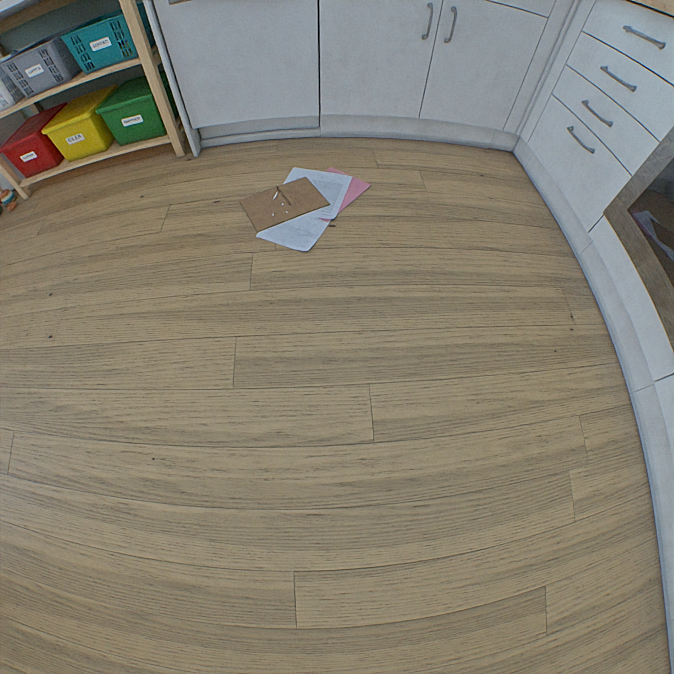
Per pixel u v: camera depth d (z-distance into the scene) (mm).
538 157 1070
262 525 675
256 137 1293
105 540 633
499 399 797
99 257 1029
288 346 867
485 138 1274
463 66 902
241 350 863
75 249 1058
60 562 590
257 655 531
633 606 502
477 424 770
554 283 966
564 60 734
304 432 770
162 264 998
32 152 1063
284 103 1096
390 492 707
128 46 794
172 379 827
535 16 655
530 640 511
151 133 1175
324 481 720
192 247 1025
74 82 808
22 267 1039
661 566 536
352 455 746
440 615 569
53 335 889
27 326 907
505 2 636
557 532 632
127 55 832
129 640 520
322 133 1298
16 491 662
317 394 811
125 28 706
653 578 526
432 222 1068
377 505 694
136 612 558
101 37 707
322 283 952
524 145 1215
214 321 901
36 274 1015
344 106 1114
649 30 404
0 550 575
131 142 1197
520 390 806
